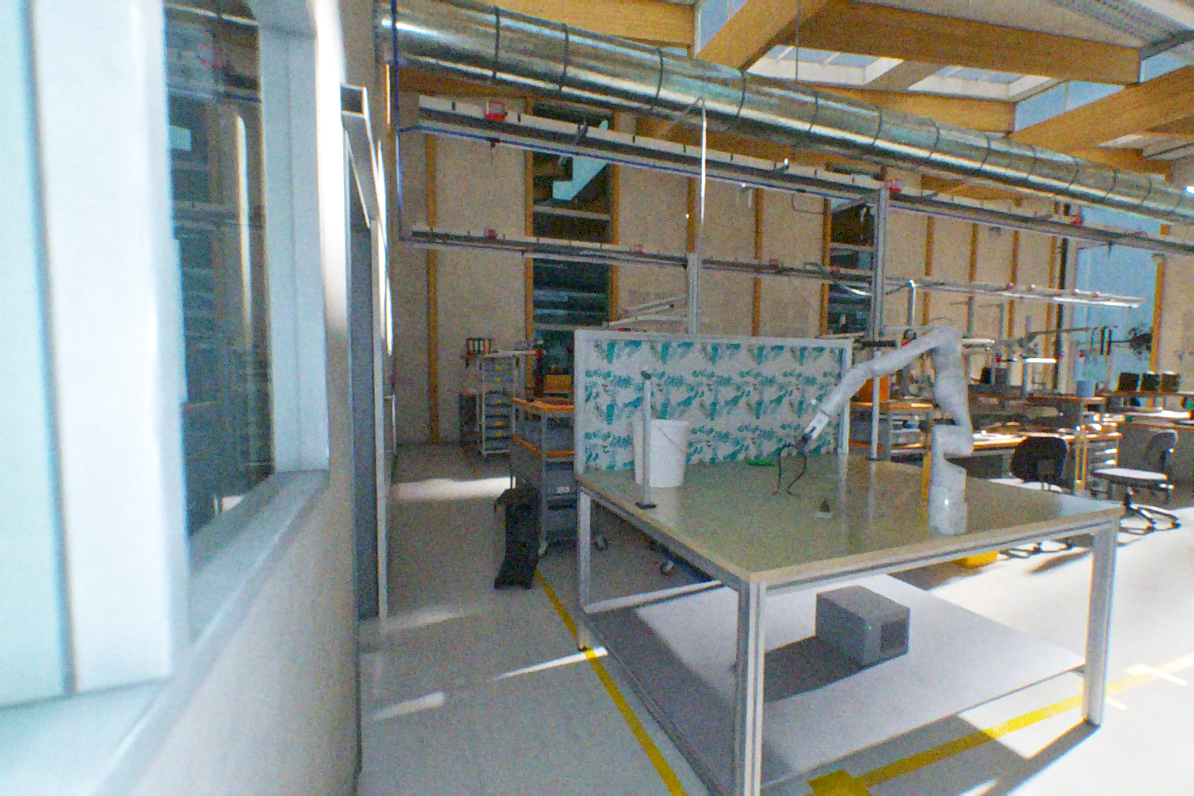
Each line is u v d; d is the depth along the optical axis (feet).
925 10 23.782
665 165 15.213
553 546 12.896
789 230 38.337
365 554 9.094
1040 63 27.097
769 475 7.954
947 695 5.873
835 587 8.769
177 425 1.274
